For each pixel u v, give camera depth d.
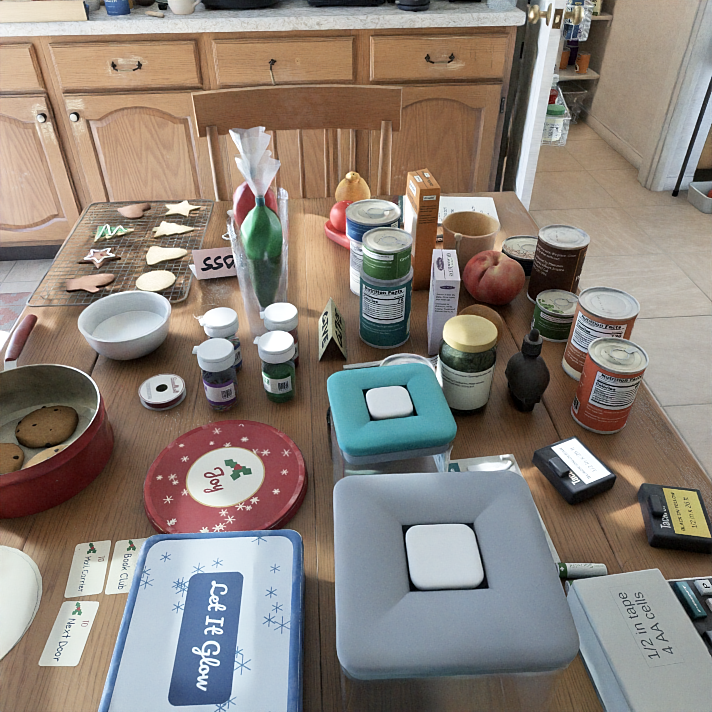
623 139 3.515
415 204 0.967
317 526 0.674
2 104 2.164
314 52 2.138
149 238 1.162
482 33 2.161
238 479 0.709
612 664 0.500
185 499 0.687
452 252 0.887
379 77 2.205
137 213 1.225
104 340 0.846
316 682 0.546
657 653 0.506
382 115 1.294
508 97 2.808
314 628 0.584
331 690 0.541
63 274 1.058
